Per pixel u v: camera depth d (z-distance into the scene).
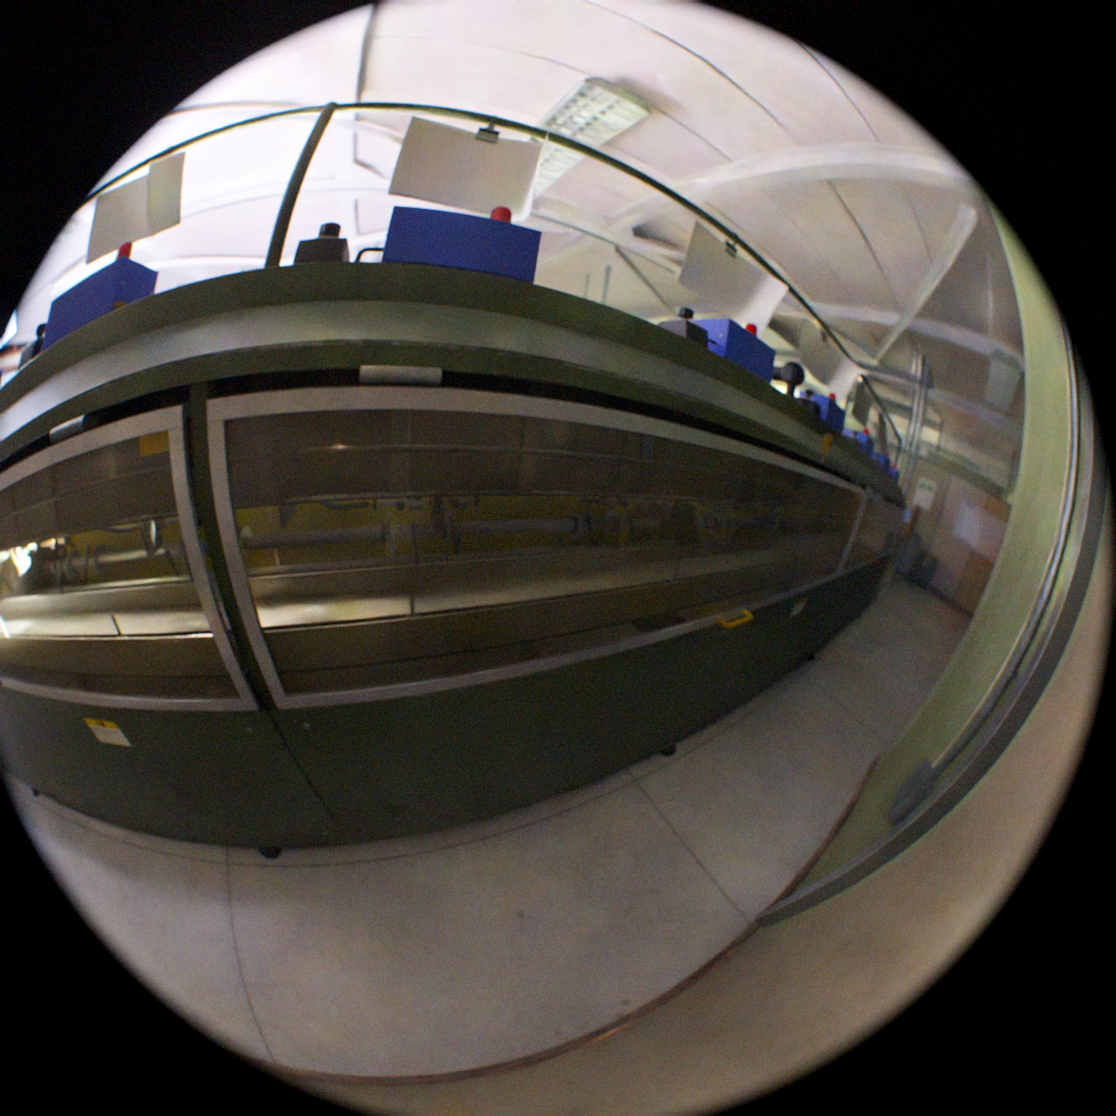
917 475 3.663
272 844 0.513
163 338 0.184
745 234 1.773
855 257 1.253
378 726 0.471
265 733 0.387
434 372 0.303
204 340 0.203
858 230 0.931
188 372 0.194
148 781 0.293
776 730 1.202
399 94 0.557
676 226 2.045
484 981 0.392
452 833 0.775
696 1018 0.176
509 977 0.411
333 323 0.272
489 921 0.552
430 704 0.494
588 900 0.627
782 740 1.147
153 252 0.888
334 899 0.500
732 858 0.710
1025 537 0.254
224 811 0.403
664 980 0.385
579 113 0.735
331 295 0.295
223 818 0.408
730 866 0.686
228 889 0.374
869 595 2.069
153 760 0.293
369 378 0.279
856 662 1.666
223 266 2.130
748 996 0.166
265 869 0.489
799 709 1.313
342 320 0.280
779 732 1.190
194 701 0.313
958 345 1.054
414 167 0.291
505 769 0.666
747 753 1.100
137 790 0.279
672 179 1.370
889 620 2.279
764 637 0.983
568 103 0.626
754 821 0.822
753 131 0.584
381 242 2.780
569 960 0.464
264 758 0.402
